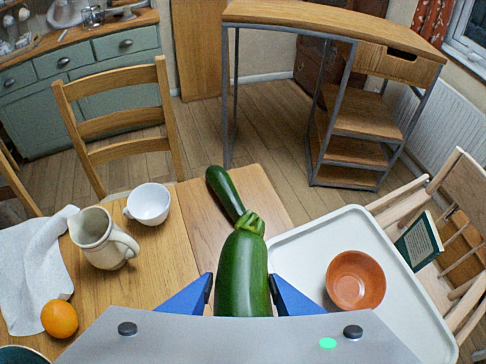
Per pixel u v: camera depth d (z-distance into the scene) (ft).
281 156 5.874
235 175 2.145
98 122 2.527
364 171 5.389
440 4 3.257
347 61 3.260
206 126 6.493
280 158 5.830
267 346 0.200
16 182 2.301
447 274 3.894
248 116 6.840
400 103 5.359
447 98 4.088
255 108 7.109
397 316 1.343
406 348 0.169
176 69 6.879
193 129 6.400
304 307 0.358
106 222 1.558
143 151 2.989
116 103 5.409
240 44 7.002
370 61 3.161
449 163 1.793
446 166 1.829
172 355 0.180
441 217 1.985
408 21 4.491
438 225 4.710
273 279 0.520
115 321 0.220
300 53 7.191
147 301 1.435
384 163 4.687
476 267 3.214
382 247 1.682
